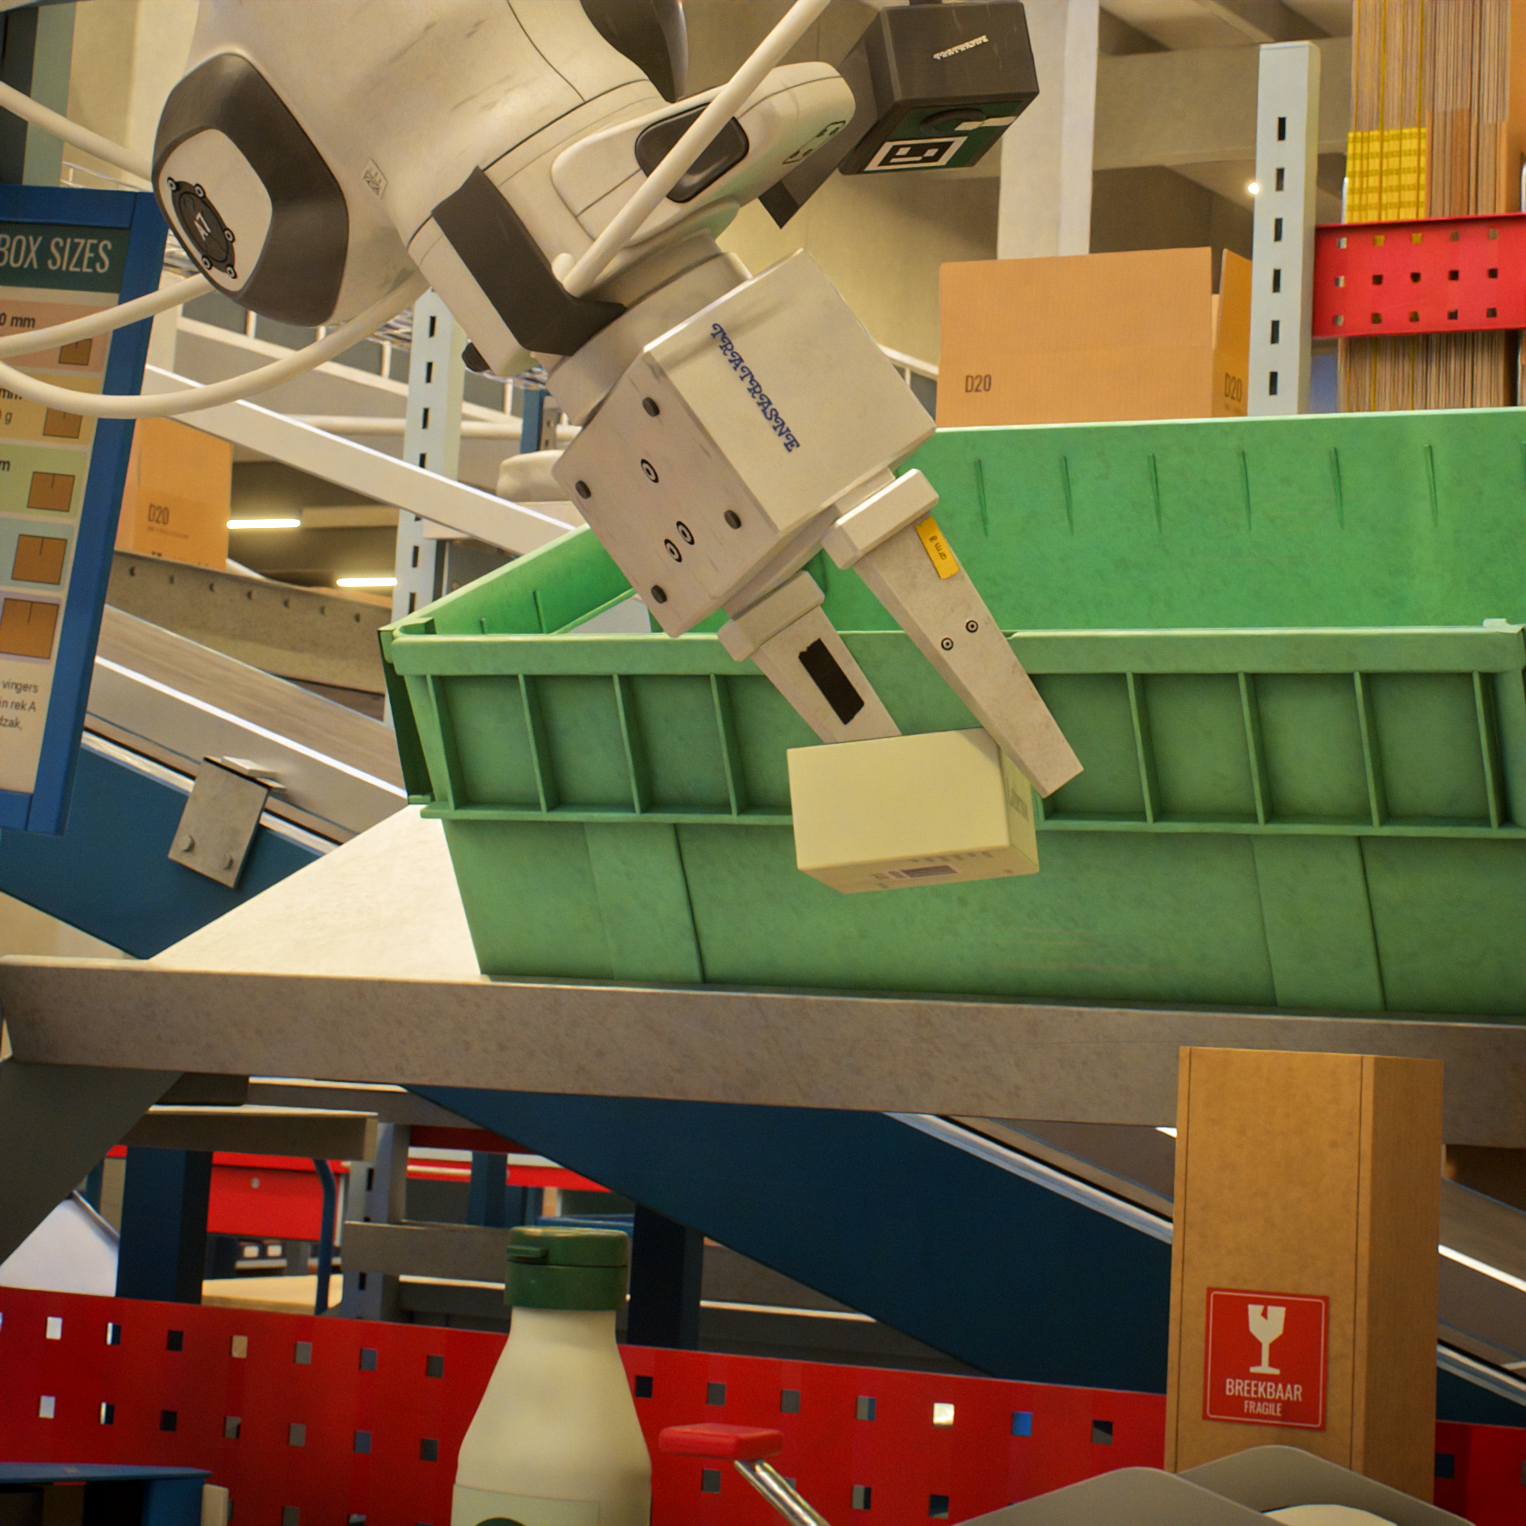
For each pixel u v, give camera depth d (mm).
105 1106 2089
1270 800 1659
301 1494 1827
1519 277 3610
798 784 1087
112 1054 1993
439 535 4048
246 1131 2440
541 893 1855
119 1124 2098
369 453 3445
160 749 2768
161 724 2693
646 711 1797
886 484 1081
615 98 1118
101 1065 1999
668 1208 2413
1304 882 1663
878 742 1087
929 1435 1681
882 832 1081
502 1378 1228
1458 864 1630
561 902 1851
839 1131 2367
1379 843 1644
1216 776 1671
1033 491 2110
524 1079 1874
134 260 2002
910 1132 2344
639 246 1102
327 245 1164
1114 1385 2252
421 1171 8816
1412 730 1622
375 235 1169
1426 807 1629
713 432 1069
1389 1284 1490
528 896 1859
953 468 2130
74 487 1999
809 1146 2375
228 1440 1852
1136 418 3759
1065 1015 1726
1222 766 1668
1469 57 3695
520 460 4066
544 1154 2463
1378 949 1659
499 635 1823
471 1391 1794
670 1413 1743
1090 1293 2270
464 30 1109
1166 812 1687
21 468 2018
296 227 1157
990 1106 1756
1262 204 3704
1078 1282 2275
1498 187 3655
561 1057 1861
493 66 1111
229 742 2663
